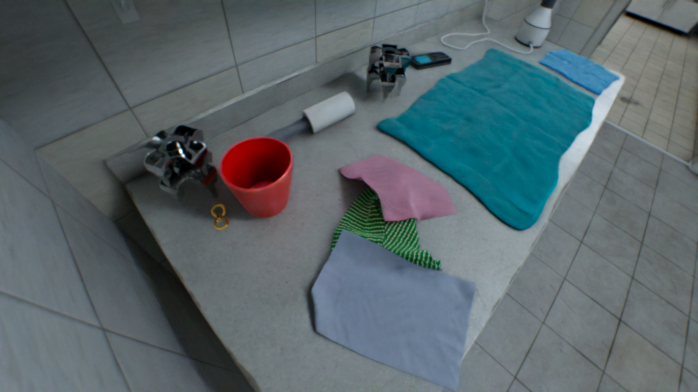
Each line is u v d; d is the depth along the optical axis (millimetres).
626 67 3021
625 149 2067
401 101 689
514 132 646
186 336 467
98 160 439
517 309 1267
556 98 754
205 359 474
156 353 310
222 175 390
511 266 440
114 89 398
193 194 483
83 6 318
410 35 843
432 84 749
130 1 346
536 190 534
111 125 424
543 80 811
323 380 331
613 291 1343
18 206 239
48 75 332
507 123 664
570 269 1407
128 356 249
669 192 1813
